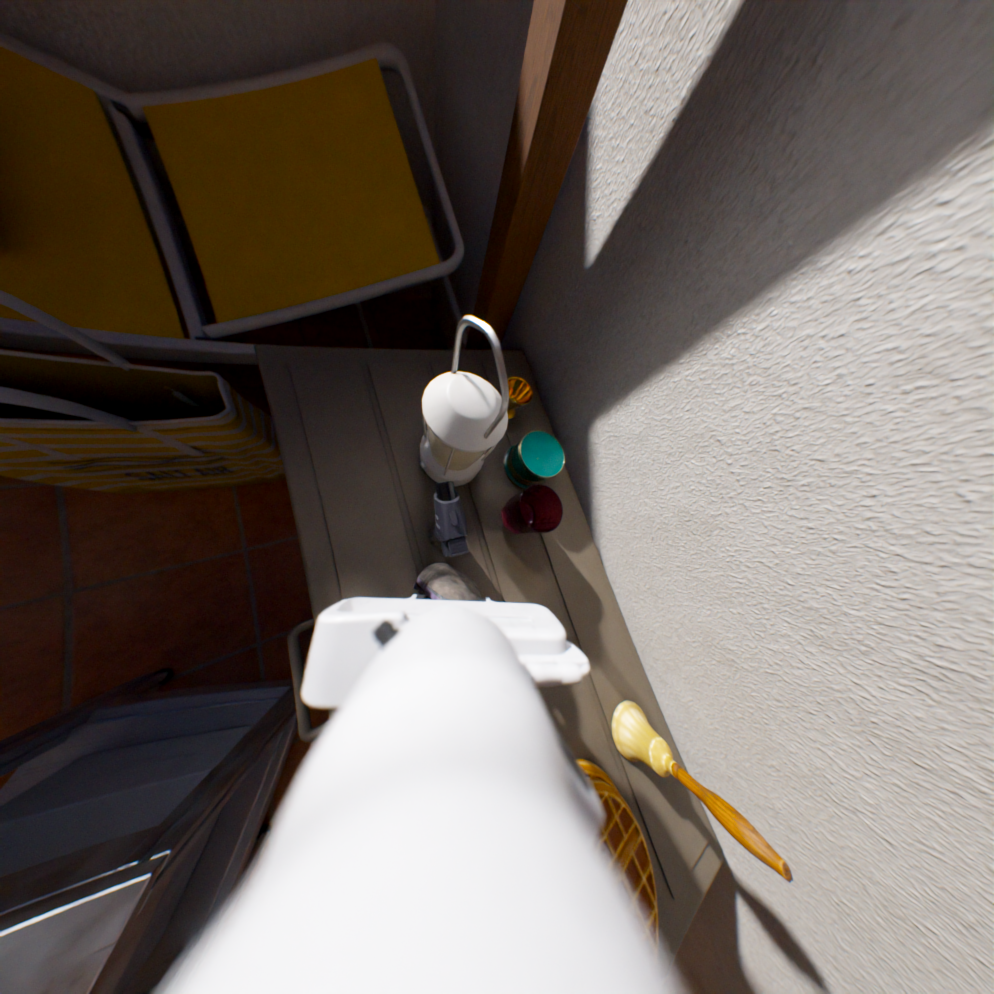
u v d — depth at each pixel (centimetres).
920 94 18.7
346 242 55.6
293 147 58.5
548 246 45.2
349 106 58.8
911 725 24.1
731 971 52.8
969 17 17.9
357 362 41.0
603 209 35.3
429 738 5.1
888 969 32.2
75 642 60.4
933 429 19.4
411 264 53.8
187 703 53.3
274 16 59.8
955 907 26.5
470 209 66.7
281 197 57.5
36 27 58.9
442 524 23.8
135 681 57.8
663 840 38.7
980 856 24.3
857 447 21.7
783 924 40.5
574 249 40.5
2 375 46.9
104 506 66.3
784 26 22.4
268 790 54.1
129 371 47.9
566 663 14.5
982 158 17.6
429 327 112.3
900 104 19.1
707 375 28.5
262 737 44.3
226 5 58.5
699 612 36.0
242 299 54.1
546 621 18.2
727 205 25.2
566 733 37.5
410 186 56.0
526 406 50.6
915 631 22.2
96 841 41.5
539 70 28.3
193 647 64.7
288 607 71.9
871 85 19.8
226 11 58.9
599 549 51.7
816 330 22.1
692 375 29.7
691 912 38.1
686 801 41.3
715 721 38.8
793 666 28.9
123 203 55.8
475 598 27.2
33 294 48.4
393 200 56.2
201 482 66.8
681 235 28.4
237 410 51.9
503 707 6.5
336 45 63.0
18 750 44.0
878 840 28.6
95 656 60.6
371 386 40.8
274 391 35.8
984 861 24.2
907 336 19.4
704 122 26.1
